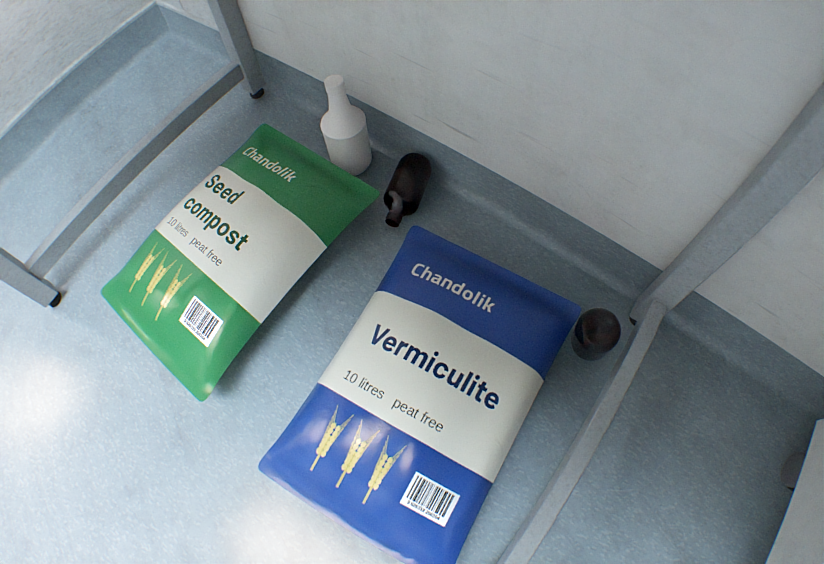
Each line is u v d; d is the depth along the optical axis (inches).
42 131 36.53
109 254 31.72
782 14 11.93
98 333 28.85
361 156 32.83
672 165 19.89
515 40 20.08
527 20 18.81
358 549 23.37
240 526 23.69
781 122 14.74
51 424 25.69
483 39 21.16
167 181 34.72
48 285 28.33
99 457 24.98
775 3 11.83
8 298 29.88
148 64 41.66
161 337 26.09
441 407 22.78
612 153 21.75
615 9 15.91
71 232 28.45
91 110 39.01
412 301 25.99
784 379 26.40
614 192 23.70
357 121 30.57
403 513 21.38
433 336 24.50
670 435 26.02
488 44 21.22
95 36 36.60
